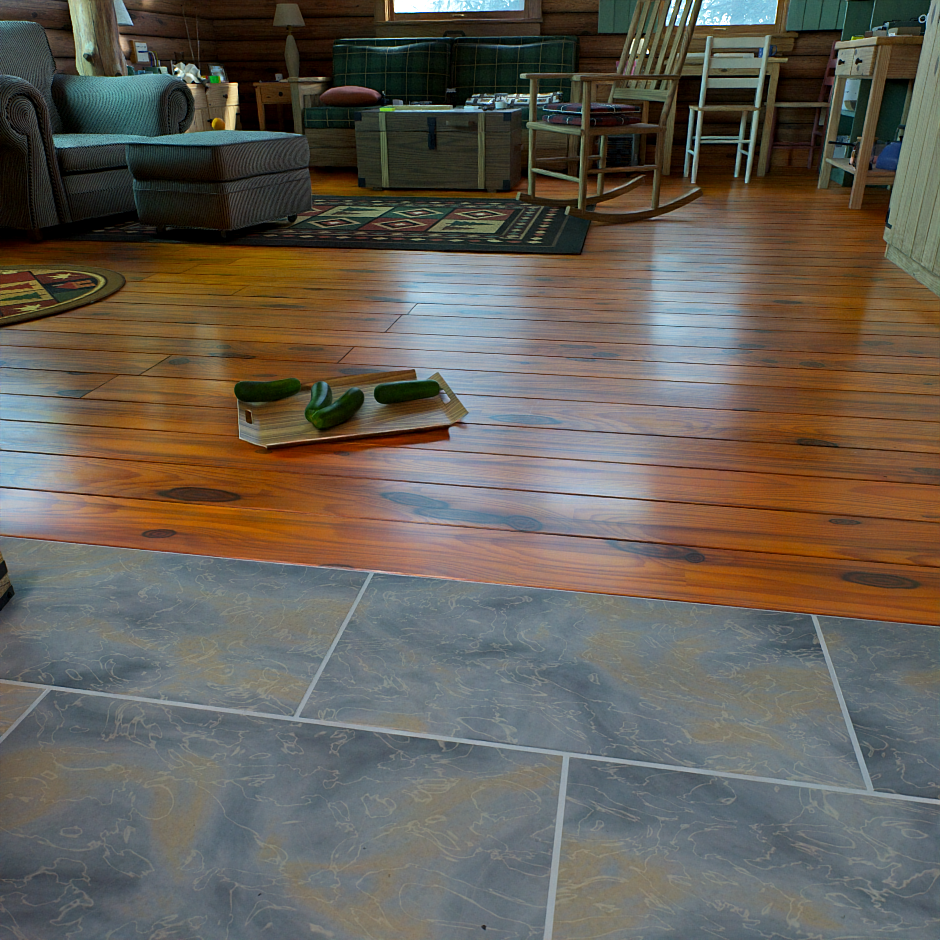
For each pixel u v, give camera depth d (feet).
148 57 18.648
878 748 2.853
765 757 2.819
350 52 20.264
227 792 2.697
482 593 3.719
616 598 3.677
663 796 2.670
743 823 2.572
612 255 10.572
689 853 2.475
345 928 2.265
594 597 3.685
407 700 3.087
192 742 2.900
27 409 5.813
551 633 3.450
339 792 2.694
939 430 5.368
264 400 5.797
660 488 4.646
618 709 3.036
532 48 19.509
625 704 3.060
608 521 4.308
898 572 3.853
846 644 3.372
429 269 9.887
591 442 5.230
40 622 3.543
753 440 5.242
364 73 20.191
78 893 2.367
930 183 8.789
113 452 5.139
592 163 20.967
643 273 9.615
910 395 5.949
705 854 2.471
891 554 3.996
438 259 10.416
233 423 5.554
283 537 4.181
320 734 2.931
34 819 2.604
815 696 3.092
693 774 2.753
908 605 3.614
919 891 2.355
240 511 4.433
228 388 6.176
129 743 2.898
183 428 5.481
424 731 2.941
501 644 3.386
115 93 13.192
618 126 12.426
